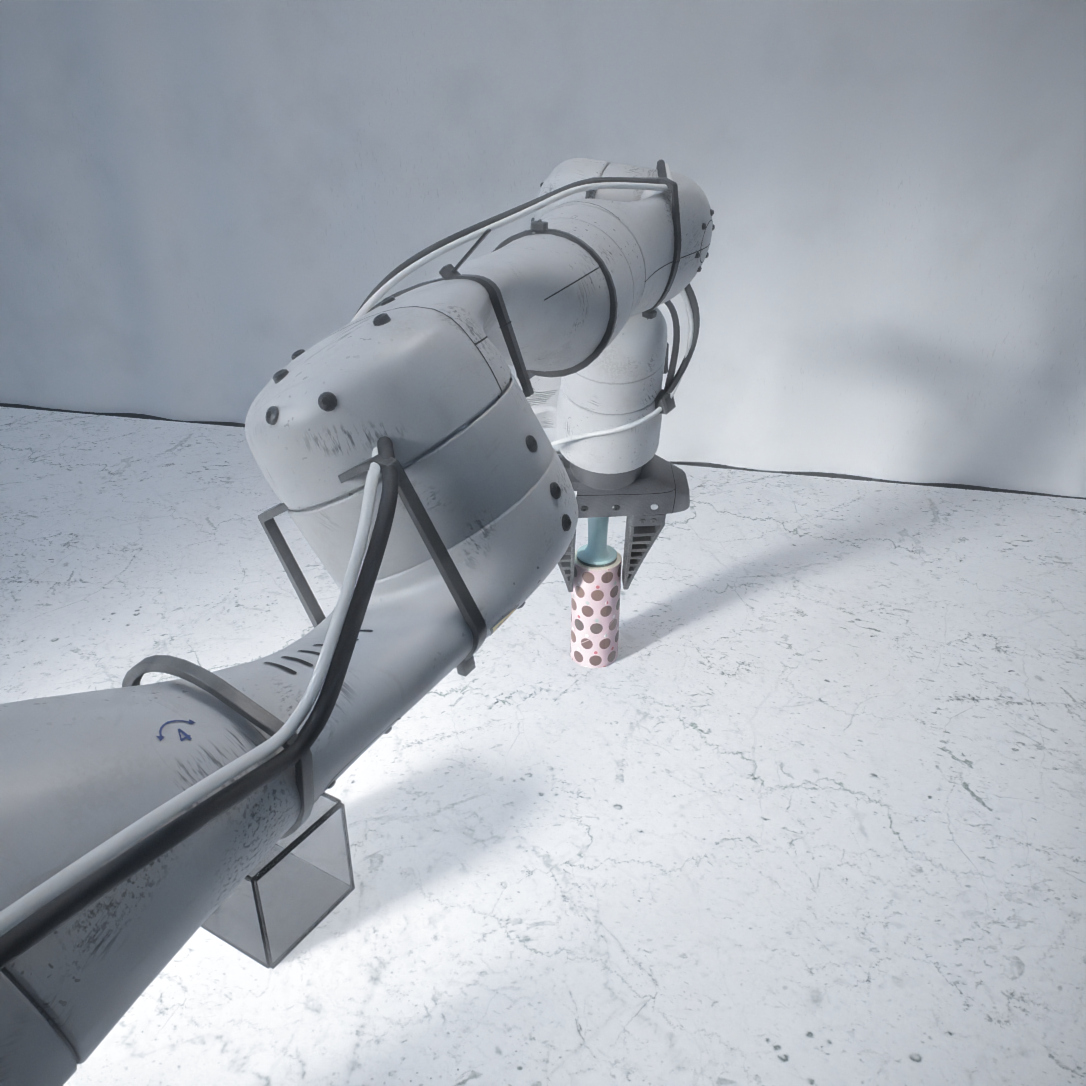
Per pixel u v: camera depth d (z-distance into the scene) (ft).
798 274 3.720
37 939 0.580
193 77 3.852
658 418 2.295
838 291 3.738
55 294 4.417
